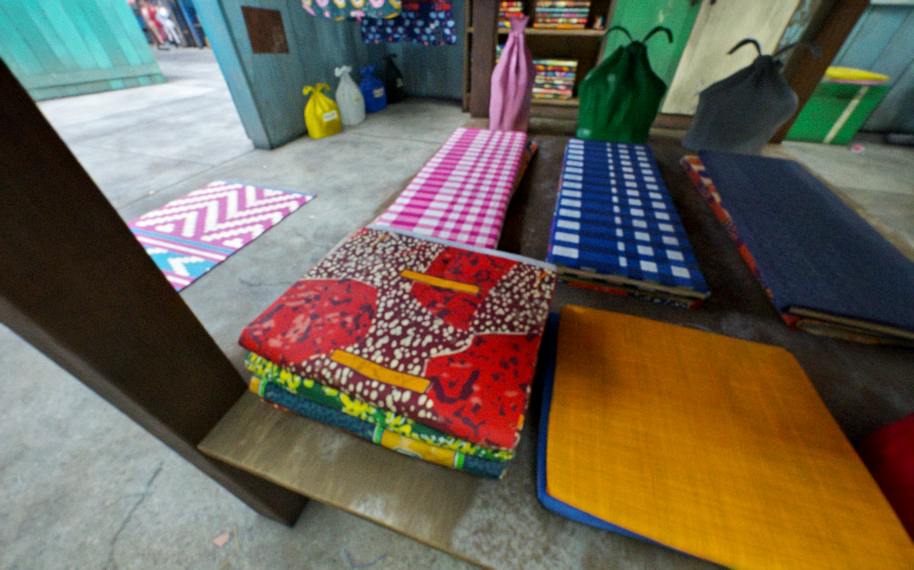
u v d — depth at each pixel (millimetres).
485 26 1012
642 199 602
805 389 302
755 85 811
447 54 2457
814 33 825
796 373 315
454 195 612
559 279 486
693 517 225
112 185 1405
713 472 247
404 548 474
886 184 1441
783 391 300
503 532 257
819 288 415
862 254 472
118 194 1340
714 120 870
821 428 274
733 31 1674
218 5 1354
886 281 426
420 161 1633
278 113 1739
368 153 1717
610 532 257
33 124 174
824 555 210
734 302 456
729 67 1761
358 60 2280
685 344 340
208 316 822
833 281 425
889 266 450
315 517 502
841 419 328
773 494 236
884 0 1689
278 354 271
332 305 313
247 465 294
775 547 212
